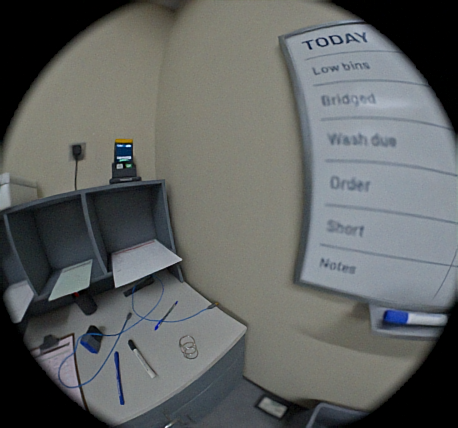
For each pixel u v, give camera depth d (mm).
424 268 54
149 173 527
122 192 436
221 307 417
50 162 187
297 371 238
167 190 482
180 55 270
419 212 61
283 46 97
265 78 153
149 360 180
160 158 482
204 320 332
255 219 246
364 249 123
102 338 189
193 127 305
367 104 74
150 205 541
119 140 337
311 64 93
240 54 155
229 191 273
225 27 132
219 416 262
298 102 131
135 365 154
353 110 90
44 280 145
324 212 155
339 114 105
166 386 126
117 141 332
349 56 52
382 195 97
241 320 357
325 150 134
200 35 185
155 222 548
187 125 320
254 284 284
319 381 180
